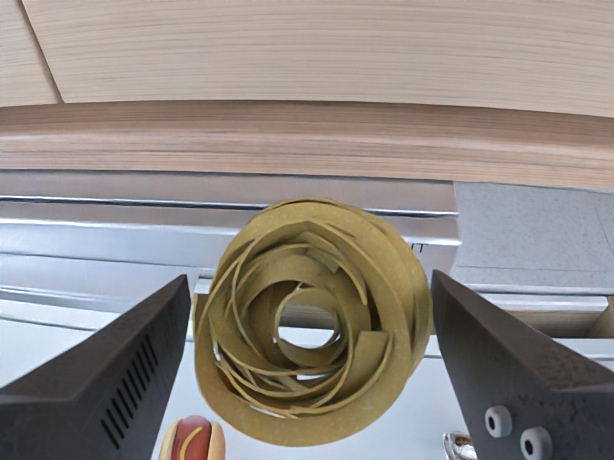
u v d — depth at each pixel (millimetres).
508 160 198
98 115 219
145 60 189
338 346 121
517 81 180
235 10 170
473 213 430
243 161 234
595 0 149
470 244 405
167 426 314
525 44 167
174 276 236
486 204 437
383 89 190
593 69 170
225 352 120
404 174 230
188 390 332
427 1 160
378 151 202
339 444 302
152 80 197
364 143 200
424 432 304
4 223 230
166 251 233
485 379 93
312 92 195
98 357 83
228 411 110
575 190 450
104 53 188
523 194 444
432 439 300
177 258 237
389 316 107
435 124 201
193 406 324
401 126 201
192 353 352
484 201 440
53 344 360
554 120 201
